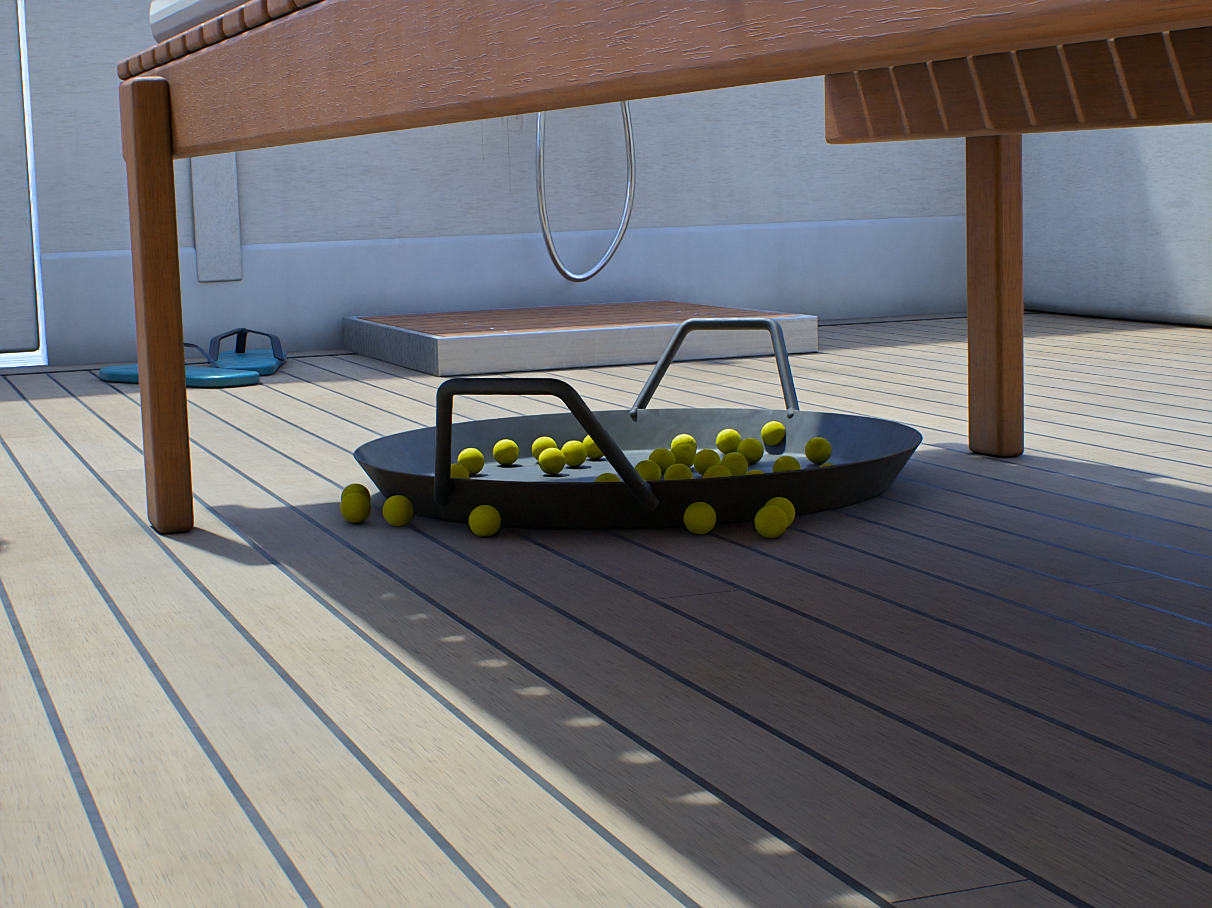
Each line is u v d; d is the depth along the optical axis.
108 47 2.649
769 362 2.395
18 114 2.620
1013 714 0.816
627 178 2.860
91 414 2.062
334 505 1.415
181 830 0.701
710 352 2.454
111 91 2.657
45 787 0.757
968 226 1.551
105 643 1.000
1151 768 0.737
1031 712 0.818
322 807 0.723
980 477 1.448
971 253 1.550
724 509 1.275
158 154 1.286
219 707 0.868
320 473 1.577
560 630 0.997
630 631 0.990
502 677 0.905
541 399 2.066
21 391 2.335
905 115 1.576
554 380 1.196
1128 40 1.306
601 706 0.850
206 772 0.771
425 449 1.548
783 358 1.630
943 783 0.727
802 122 3.003
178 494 1.314
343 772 0.765
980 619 0.991
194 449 1.751
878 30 0.444
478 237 2.848
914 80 1.559
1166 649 0.917
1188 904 0.600
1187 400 1.878
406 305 2.820
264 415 2.000
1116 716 0.808
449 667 0.927
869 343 2.617
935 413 1.839
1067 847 0.654
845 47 0.460
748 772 0.749
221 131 1.139
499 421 1.611
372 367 2.499
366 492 1.373
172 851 0.679
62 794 0.748
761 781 0.737
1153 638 0.939
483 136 2.837
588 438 1.587
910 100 1.567
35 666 0.955
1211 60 1.230
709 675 0.897
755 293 3.001
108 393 2.277
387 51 0.810
